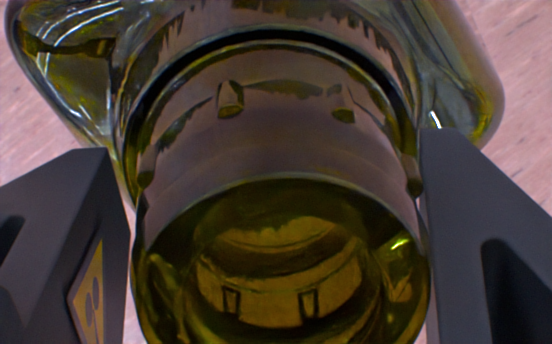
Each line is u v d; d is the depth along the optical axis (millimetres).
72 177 137
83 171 139
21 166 339
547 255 129
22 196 134
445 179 138
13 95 328
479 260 130
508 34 326
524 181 349
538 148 344
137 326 368
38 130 334
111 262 144
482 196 136
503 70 331
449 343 123
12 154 337
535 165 347
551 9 323
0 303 101
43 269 117
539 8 323
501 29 325
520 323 137
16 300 111
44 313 113
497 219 133
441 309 126
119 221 150
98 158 142
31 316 109
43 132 334
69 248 124
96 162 141
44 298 113
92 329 131
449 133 142
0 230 129
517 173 348
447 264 130
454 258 130
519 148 344
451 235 132
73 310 123
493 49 328
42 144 336
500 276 136
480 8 322
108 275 142
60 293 119
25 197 133
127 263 154
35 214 129
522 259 129
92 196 136
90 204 135
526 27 325
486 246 132
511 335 141
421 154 140
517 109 338
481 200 135
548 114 339
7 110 330
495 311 141
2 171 340
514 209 134
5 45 321
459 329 124
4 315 101
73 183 136
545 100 337
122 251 151
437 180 138
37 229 125
